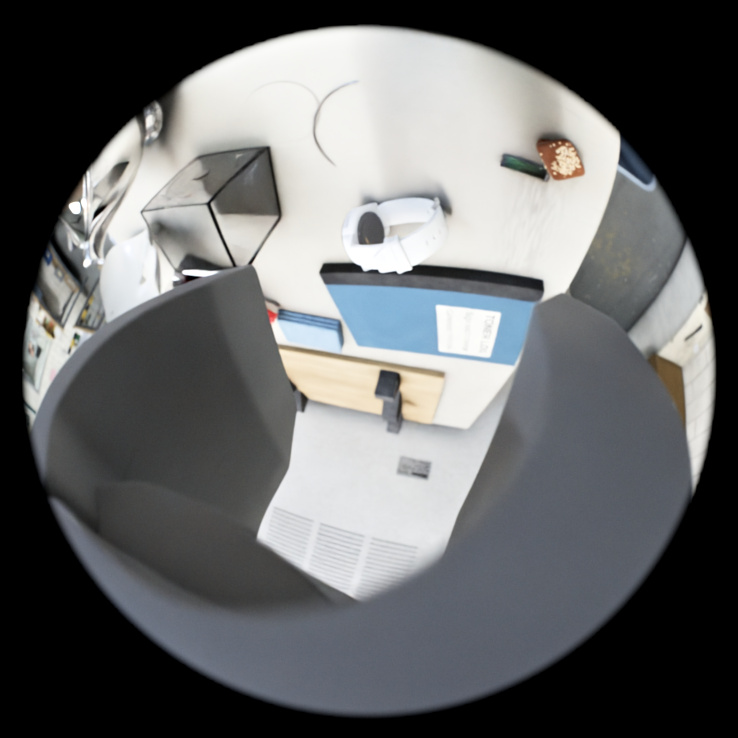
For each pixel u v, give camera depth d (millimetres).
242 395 72
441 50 60
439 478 706
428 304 277
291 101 115
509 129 105
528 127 97
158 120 95
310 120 131
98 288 2588
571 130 80
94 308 3499
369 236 193
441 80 86
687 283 515
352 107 119
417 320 308
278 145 153
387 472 731
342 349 459
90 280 2382
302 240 252
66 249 1581
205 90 86
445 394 527
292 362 537
